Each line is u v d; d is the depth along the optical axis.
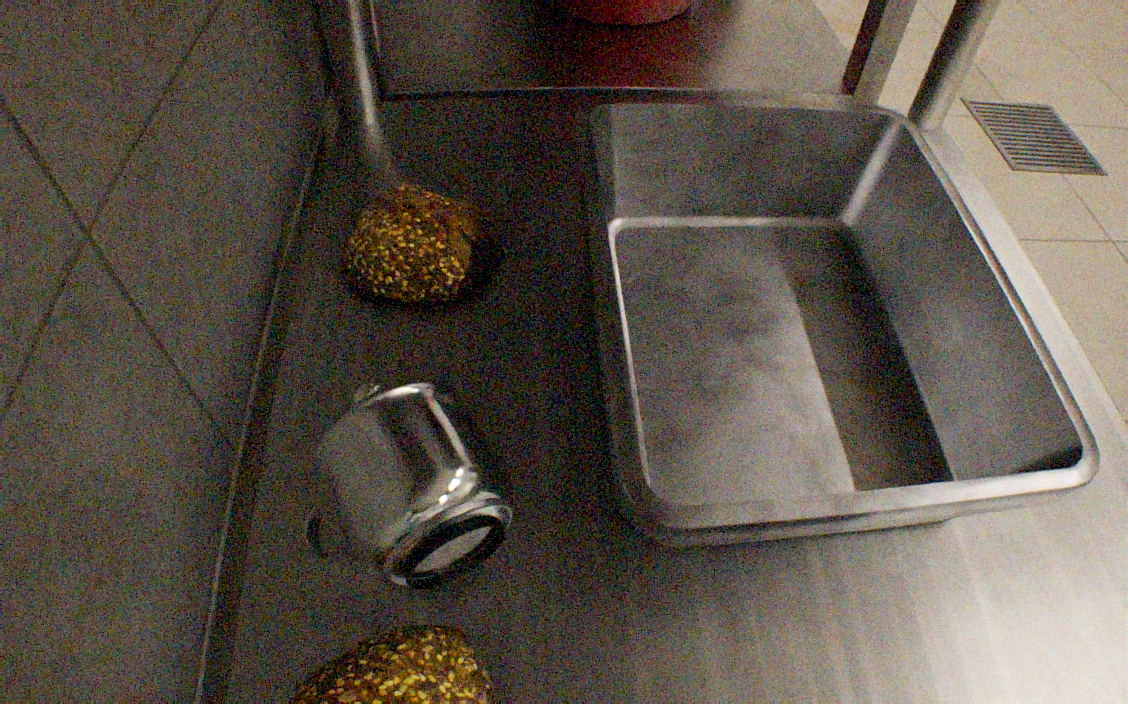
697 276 0.509
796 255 0.527
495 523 0.327
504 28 0.765
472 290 0.484
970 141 1.023
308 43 0.595
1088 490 0.410
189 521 0.356
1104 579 0.373
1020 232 0.895
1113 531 0.392
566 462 0.415
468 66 0.711
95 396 0.273
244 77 0.447
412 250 0.467
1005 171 0.981
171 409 0.344
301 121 0.583
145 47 0.312
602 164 0.497
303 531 0.381
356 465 0.318
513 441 0.422
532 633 0.353
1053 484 0.302
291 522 0.383
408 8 0.793
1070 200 0.950
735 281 0.508
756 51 0.758
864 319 0.491
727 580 0.374
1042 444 0.343
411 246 0.467
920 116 0.644
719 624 0.359
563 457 0.417
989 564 0.379
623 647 0.350
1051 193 0.956
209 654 0.362
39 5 0.232
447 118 0.619
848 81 0.717
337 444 0.328
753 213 0.543
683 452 0.421
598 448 0.422
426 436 0.323
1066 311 0.807
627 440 0.312
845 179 0.524
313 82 0.616
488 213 0.522
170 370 0.345
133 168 0.306
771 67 0.738
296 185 0.572
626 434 0.314
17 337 0.223
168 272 0.345
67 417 0.252
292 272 0.562
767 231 0.542
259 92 0.477
